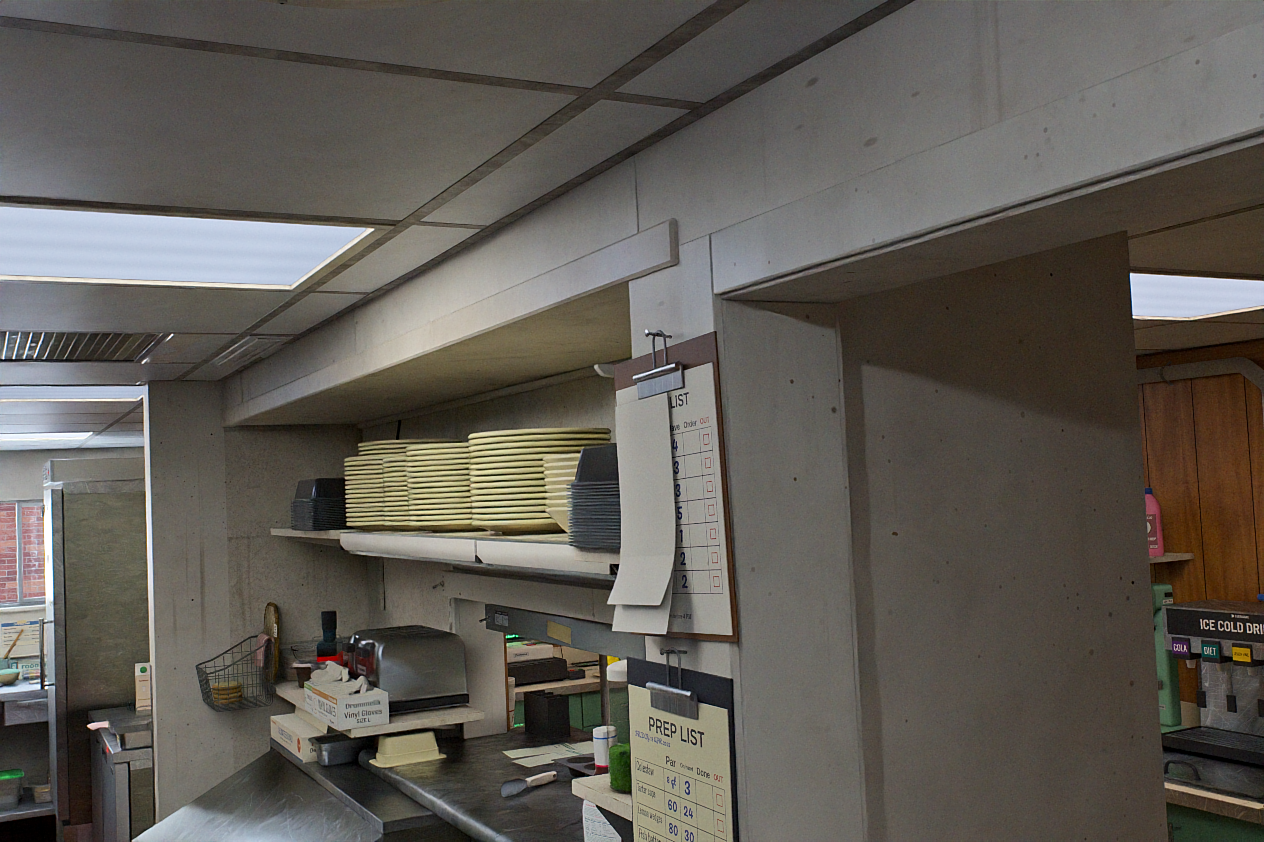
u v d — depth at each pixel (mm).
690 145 1339
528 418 2855
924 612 1494
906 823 1459
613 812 1518
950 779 1495
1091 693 1616
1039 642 1579
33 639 7382
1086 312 1659
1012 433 1581
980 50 953
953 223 972
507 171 1507
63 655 5958
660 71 1170
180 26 1003
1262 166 808
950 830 1490
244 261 2014
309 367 2874
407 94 1200
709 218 1307
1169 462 4376
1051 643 1588
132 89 1140
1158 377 4325
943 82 990
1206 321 3478
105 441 6929
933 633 1498
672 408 1347
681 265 1336
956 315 1550
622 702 6102
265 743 3868
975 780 1513
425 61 1112
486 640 3314
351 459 2827
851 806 1314
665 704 1363
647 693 1407
